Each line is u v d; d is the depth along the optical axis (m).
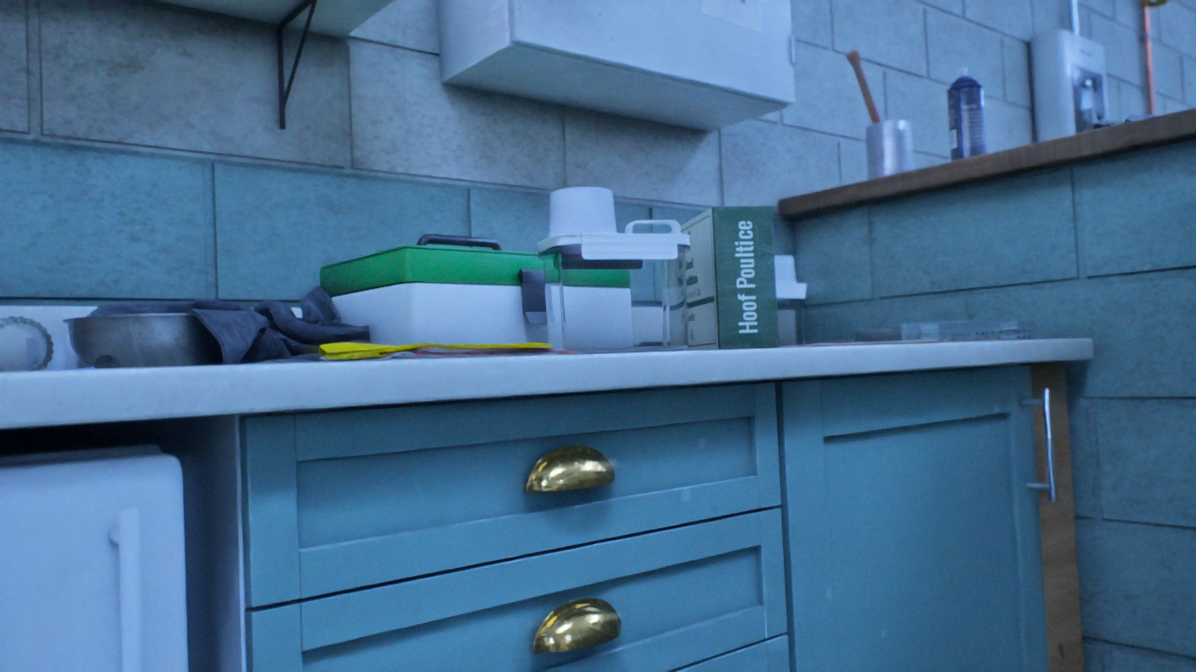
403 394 0.717
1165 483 1.439
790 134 2.021
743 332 1.017
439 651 0.779
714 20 1.565
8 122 1.098
